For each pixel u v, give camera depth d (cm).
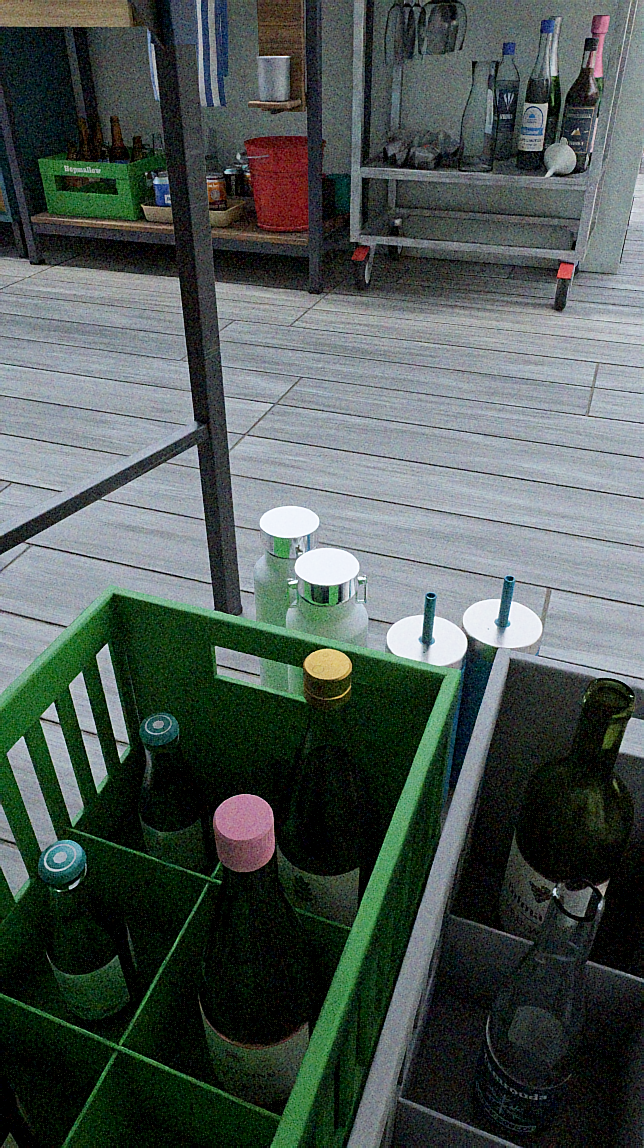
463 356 181.7
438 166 212.3
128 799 76.1
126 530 122.7
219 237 221.5
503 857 72.1
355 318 203.8
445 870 44.2
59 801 64.9
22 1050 58.2
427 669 57.4
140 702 72.9
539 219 230.7
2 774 57.0
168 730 62.2
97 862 65.3
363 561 115.6
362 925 41.6
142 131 259.5
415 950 40.5
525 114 200.5
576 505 128.1
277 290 223.7
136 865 63.1
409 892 59.0
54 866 52.4
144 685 71.2
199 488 133.2
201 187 74.7
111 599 64.9
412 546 118.7
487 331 195.3
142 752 76.8
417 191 241.0
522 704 61.1
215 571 100.3
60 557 116.8
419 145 216.8
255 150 207.9
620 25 170.7
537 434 149.0
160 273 238.2
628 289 222.9
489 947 58.1
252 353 183.9
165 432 150.4
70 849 53.5
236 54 236.9
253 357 181.8
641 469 137.7
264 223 220.4
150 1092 53.0
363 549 118.2
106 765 71.5
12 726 56.1
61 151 259.4
